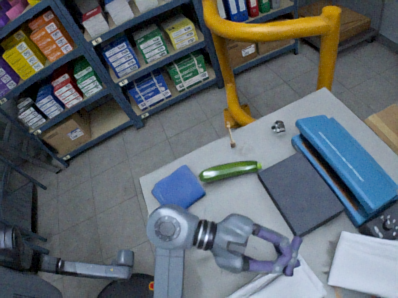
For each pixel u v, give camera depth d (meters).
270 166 0.720
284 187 0.670
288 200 0.646
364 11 2.122
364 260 0.463
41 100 1.746
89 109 2.500
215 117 2.136
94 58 1.661
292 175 0.683
